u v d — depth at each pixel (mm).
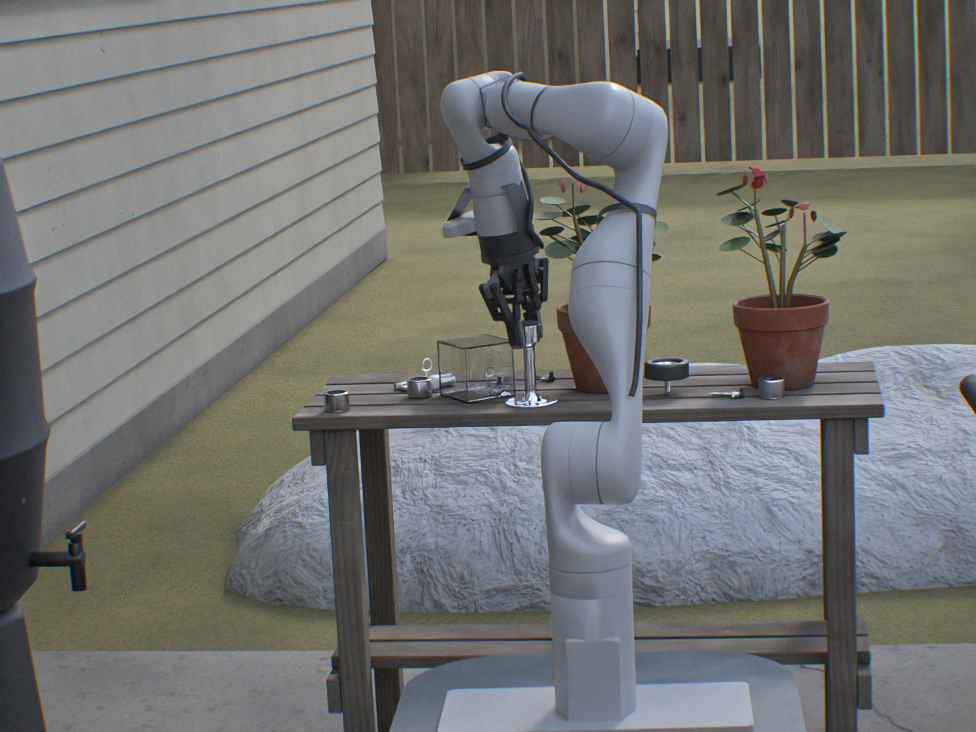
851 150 11373
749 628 3068
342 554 2966
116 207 5149
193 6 5878
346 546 2963
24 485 2985
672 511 3994
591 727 2420
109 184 5113
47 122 4664
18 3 4498
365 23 8393
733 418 2852
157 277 5486
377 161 8594
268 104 6748
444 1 11505
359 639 2986
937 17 11189
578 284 2485
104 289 5056
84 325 4887
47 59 4676
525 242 2869
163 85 5581
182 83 5762
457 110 2812
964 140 11287
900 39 11235
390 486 3217
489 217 2857
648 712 2458
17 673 3049
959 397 4309
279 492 4503
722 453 4107
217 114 6125
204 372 5885
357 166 8185
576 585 2416
